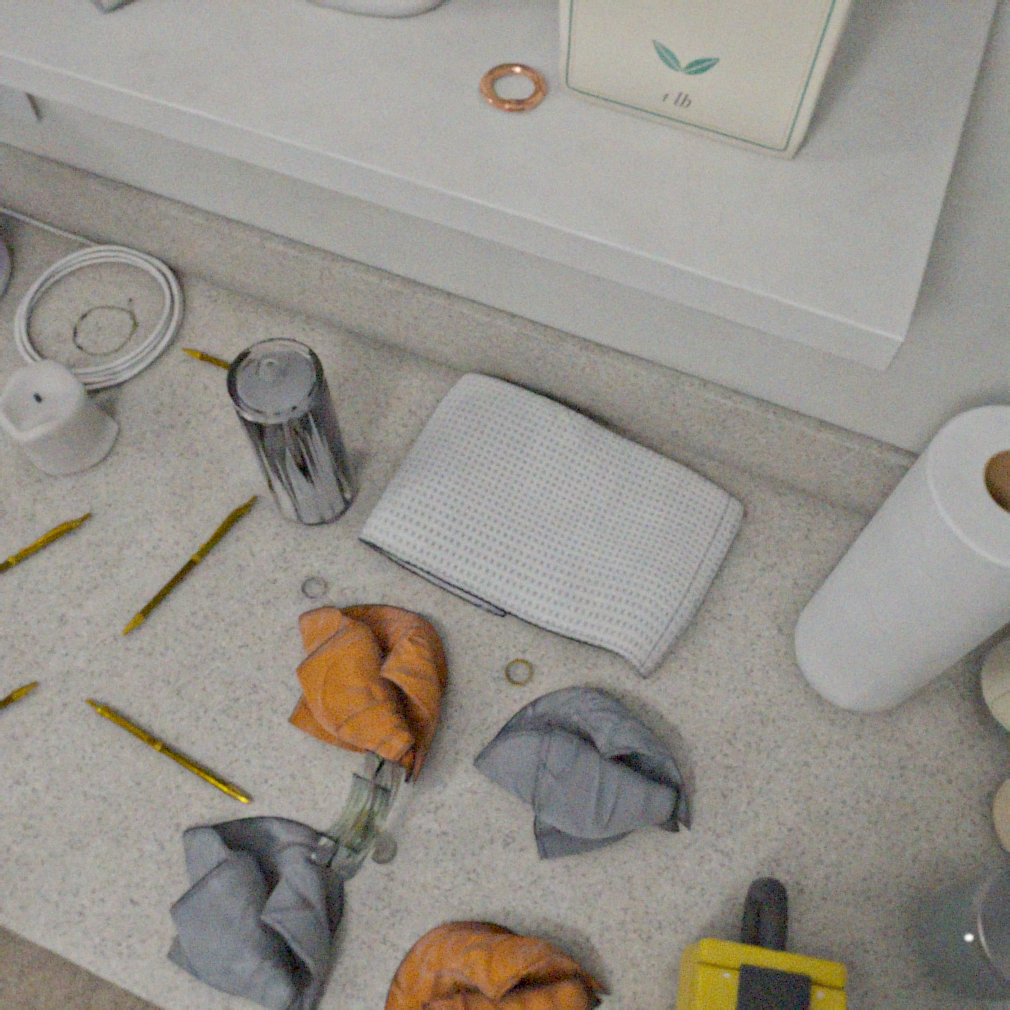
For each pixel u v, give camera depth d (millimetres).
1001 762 746
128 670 772
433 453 820
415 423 875
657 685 771
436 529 799
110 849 712
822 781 739
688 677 774
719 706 764
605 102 362
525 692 768
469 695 766
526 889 703
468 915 695
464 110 364
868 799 733
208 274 931
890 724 759
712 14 315
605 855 714
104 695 763
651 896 701
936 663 652
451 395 848
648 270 340
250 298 936
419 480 811
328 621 760
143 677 770
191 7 390
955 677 776
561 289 771
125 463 855
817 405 766
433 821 724
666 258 333
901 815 728
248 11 388
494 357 859
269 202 824
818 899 701
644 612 757
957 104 369
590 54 347
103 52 377
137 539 823
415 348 898
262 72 373
